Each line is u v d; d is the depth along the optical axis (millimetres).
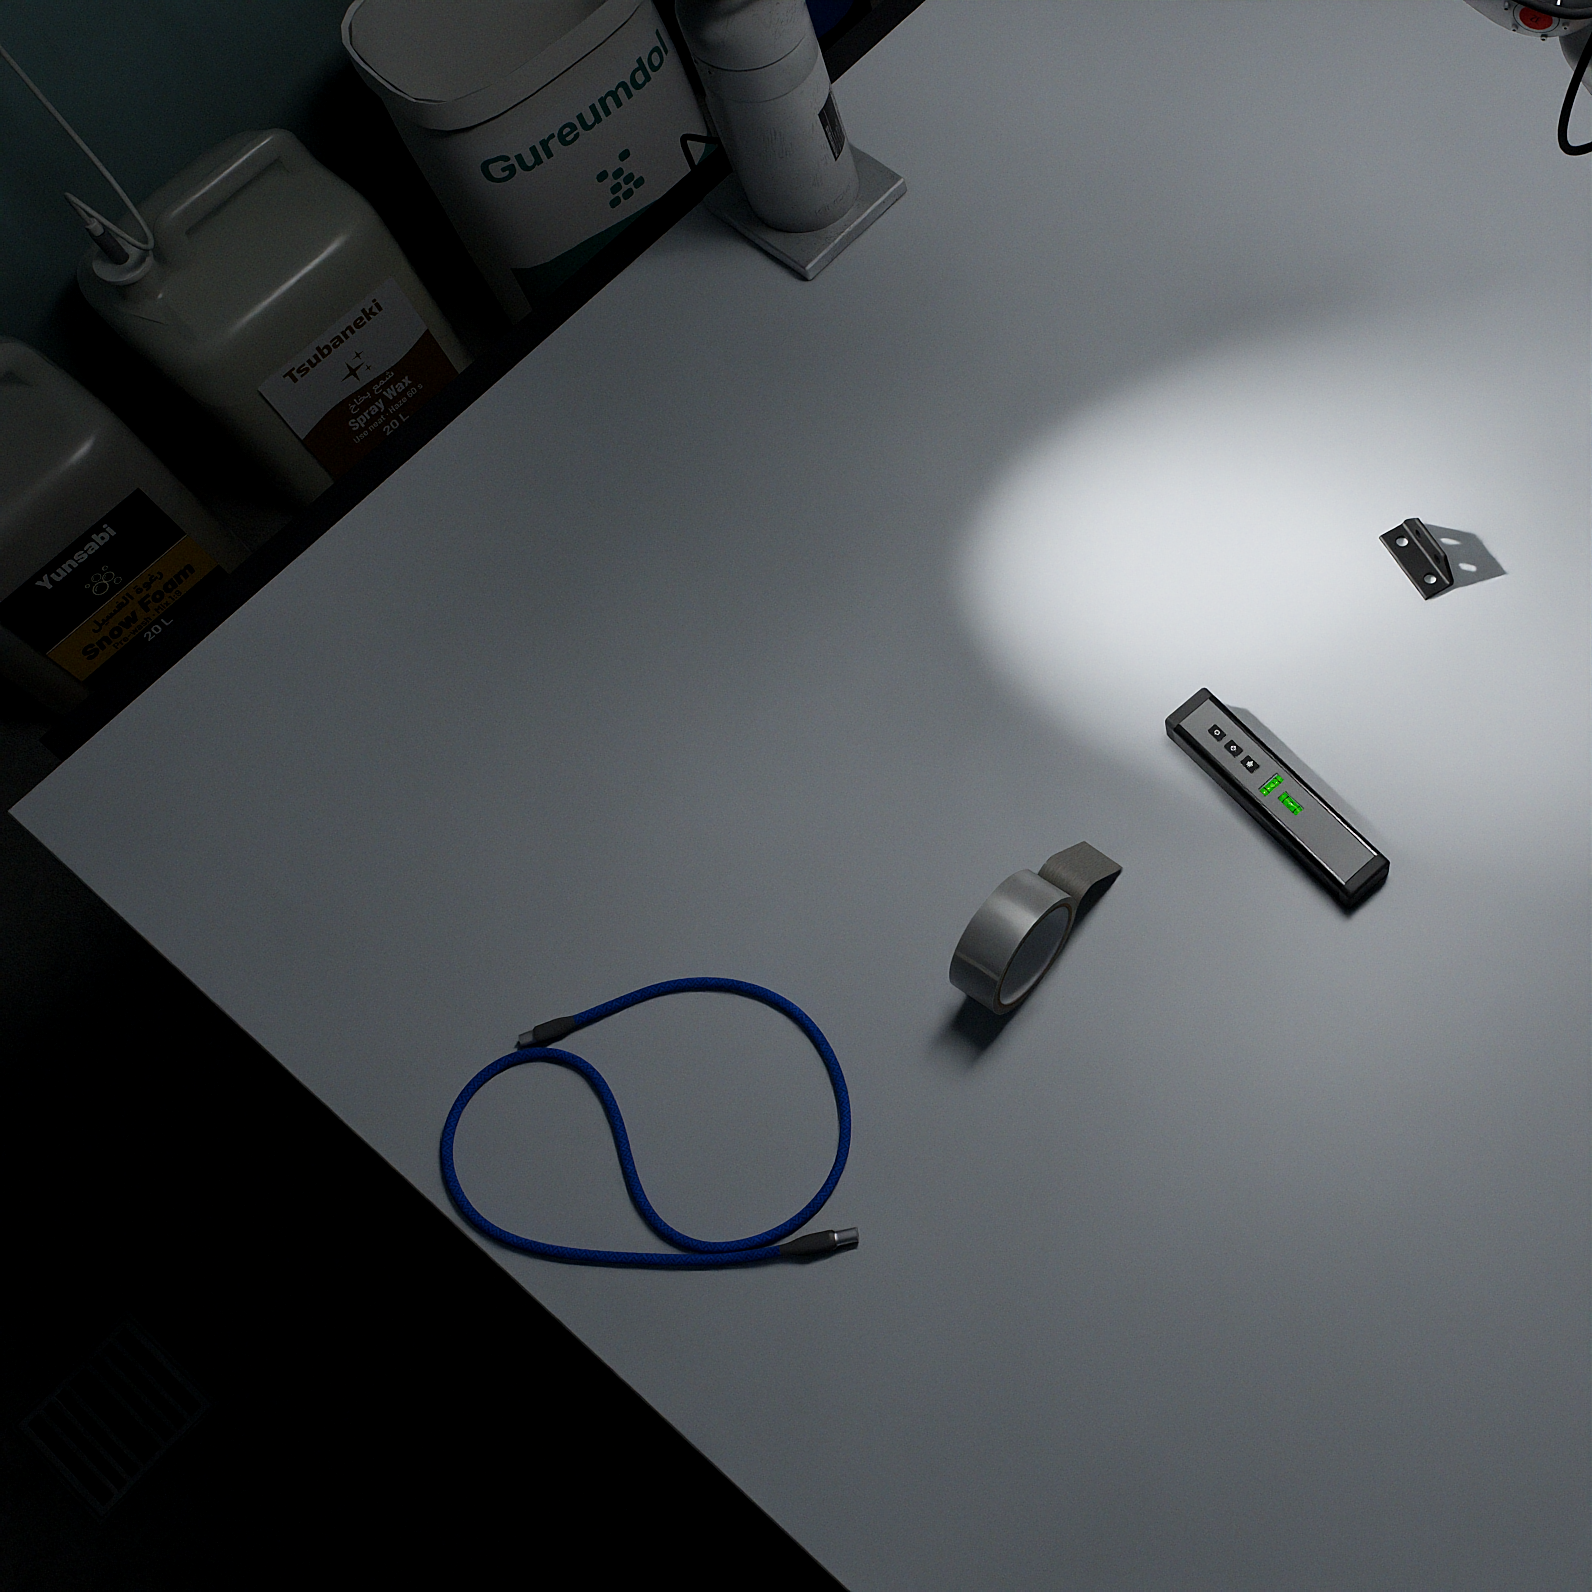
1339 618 1379
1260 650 1370
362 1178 1982
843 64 1601
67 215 2132
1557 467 1424
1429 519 1409
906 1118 1242
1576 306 1480
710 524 1425
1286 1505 1142
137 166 2164
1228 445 1440
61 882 2123
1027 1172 1225
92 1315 1934
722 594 1401
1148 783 1331
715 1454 1163
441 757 1355
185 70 2142
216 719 1371
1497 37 1589
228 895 1317
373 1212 1967
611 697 1370
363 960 1296
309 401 2144
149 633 2160
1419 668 1361
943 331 1488
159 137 2165
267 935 1305
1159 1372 1174
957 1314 1191
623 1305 1200
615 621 1394
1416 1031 1255
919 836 1320
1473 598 1382
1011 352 1479
